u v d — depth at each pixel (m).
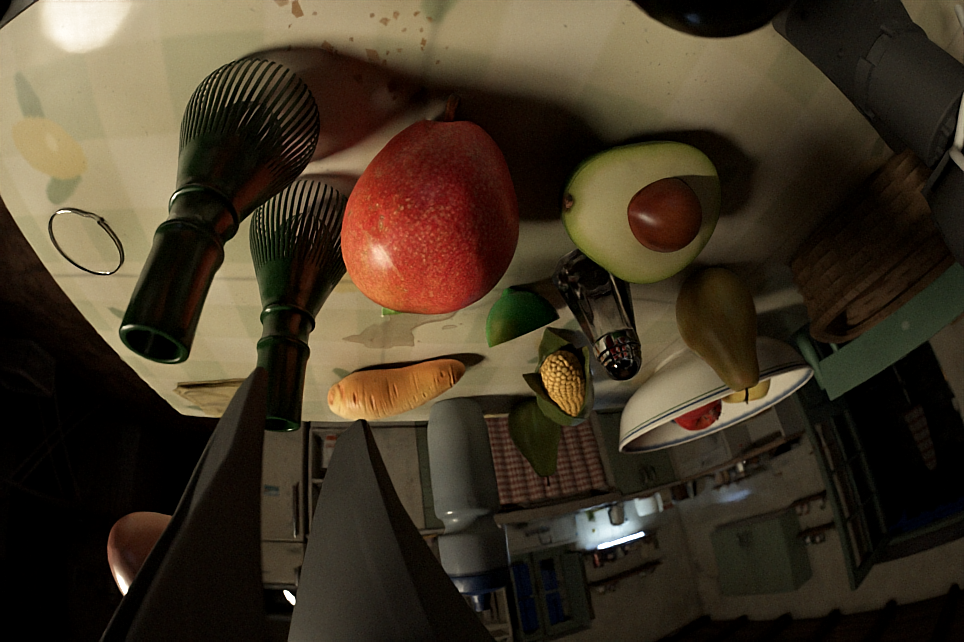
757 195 0.210
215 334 0.248
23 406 1.484
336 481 0.097
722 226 0.235
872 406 4.905
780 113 0.155
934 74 0.071
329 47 0.111
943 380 3.495
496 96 0.143
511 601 2.637
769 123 0.161
